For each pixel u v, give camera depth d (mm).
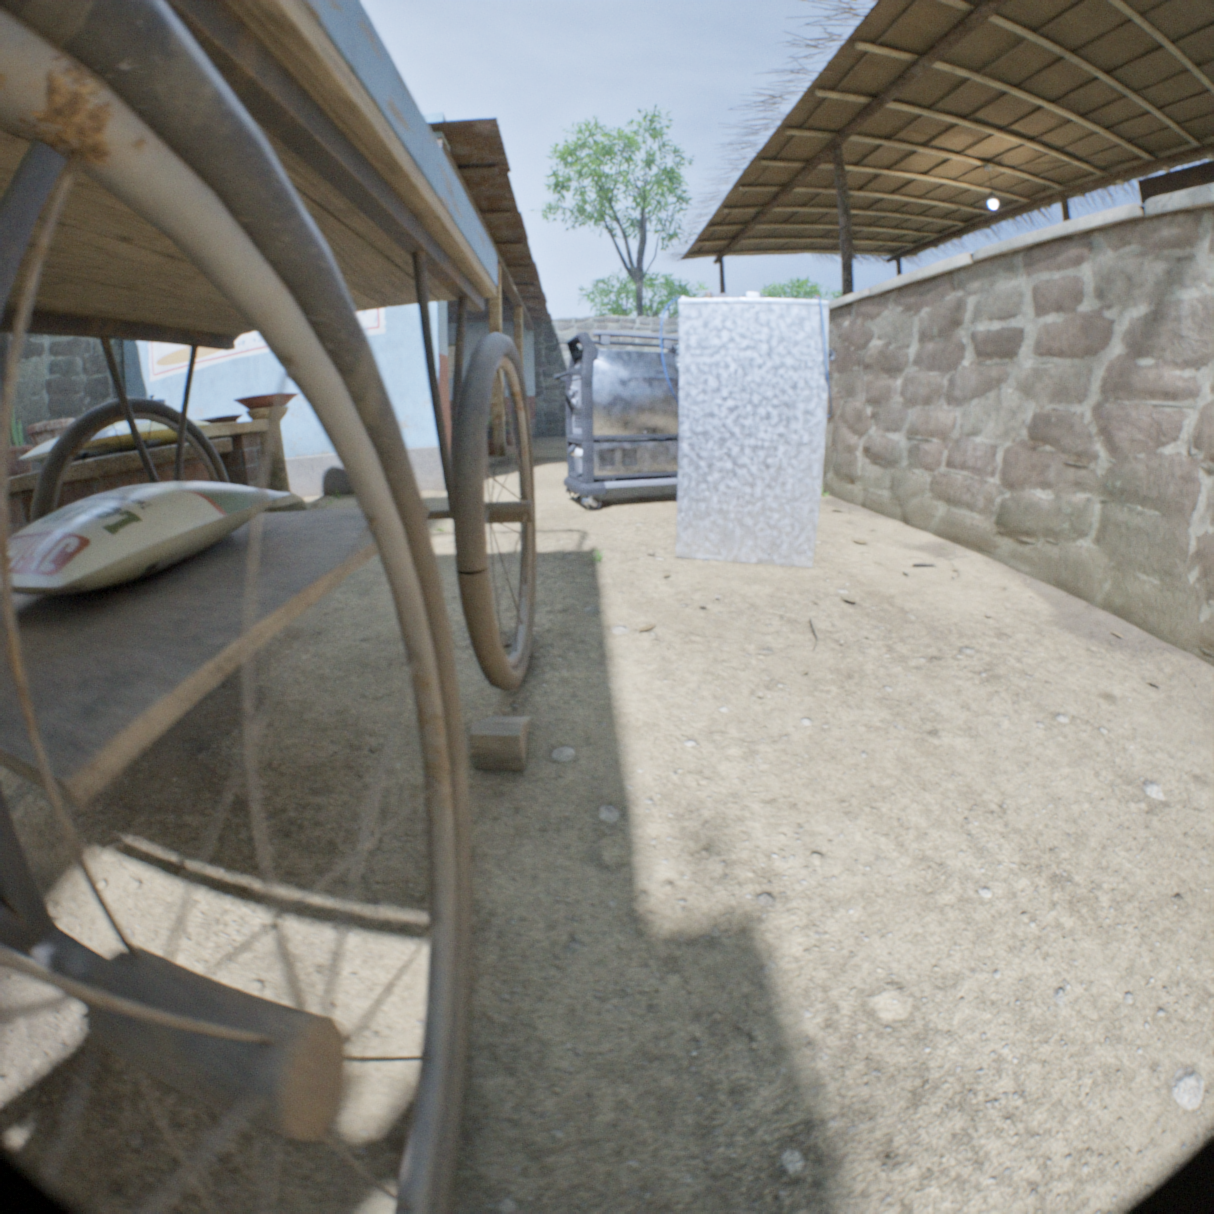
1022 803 383
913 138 1782
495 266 831
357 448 204
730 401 1261
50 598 271
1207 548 493
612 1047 221
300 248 124
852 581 1197
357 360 183
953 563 1298
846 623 948
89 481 678
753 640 895
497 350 546
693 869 400
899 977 237
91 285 345
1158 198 414
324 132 228
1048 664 660
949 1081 130
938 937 262
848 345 2124
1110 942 167
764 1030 222
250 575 116
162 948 214
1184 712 396
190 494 381
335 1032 71
